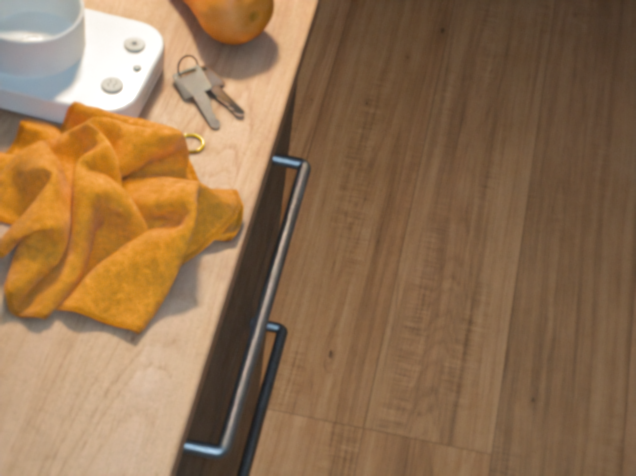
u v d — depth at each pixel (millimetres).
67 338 1073
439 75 2617
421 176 2448
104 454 1012
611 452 2120
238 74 1275
